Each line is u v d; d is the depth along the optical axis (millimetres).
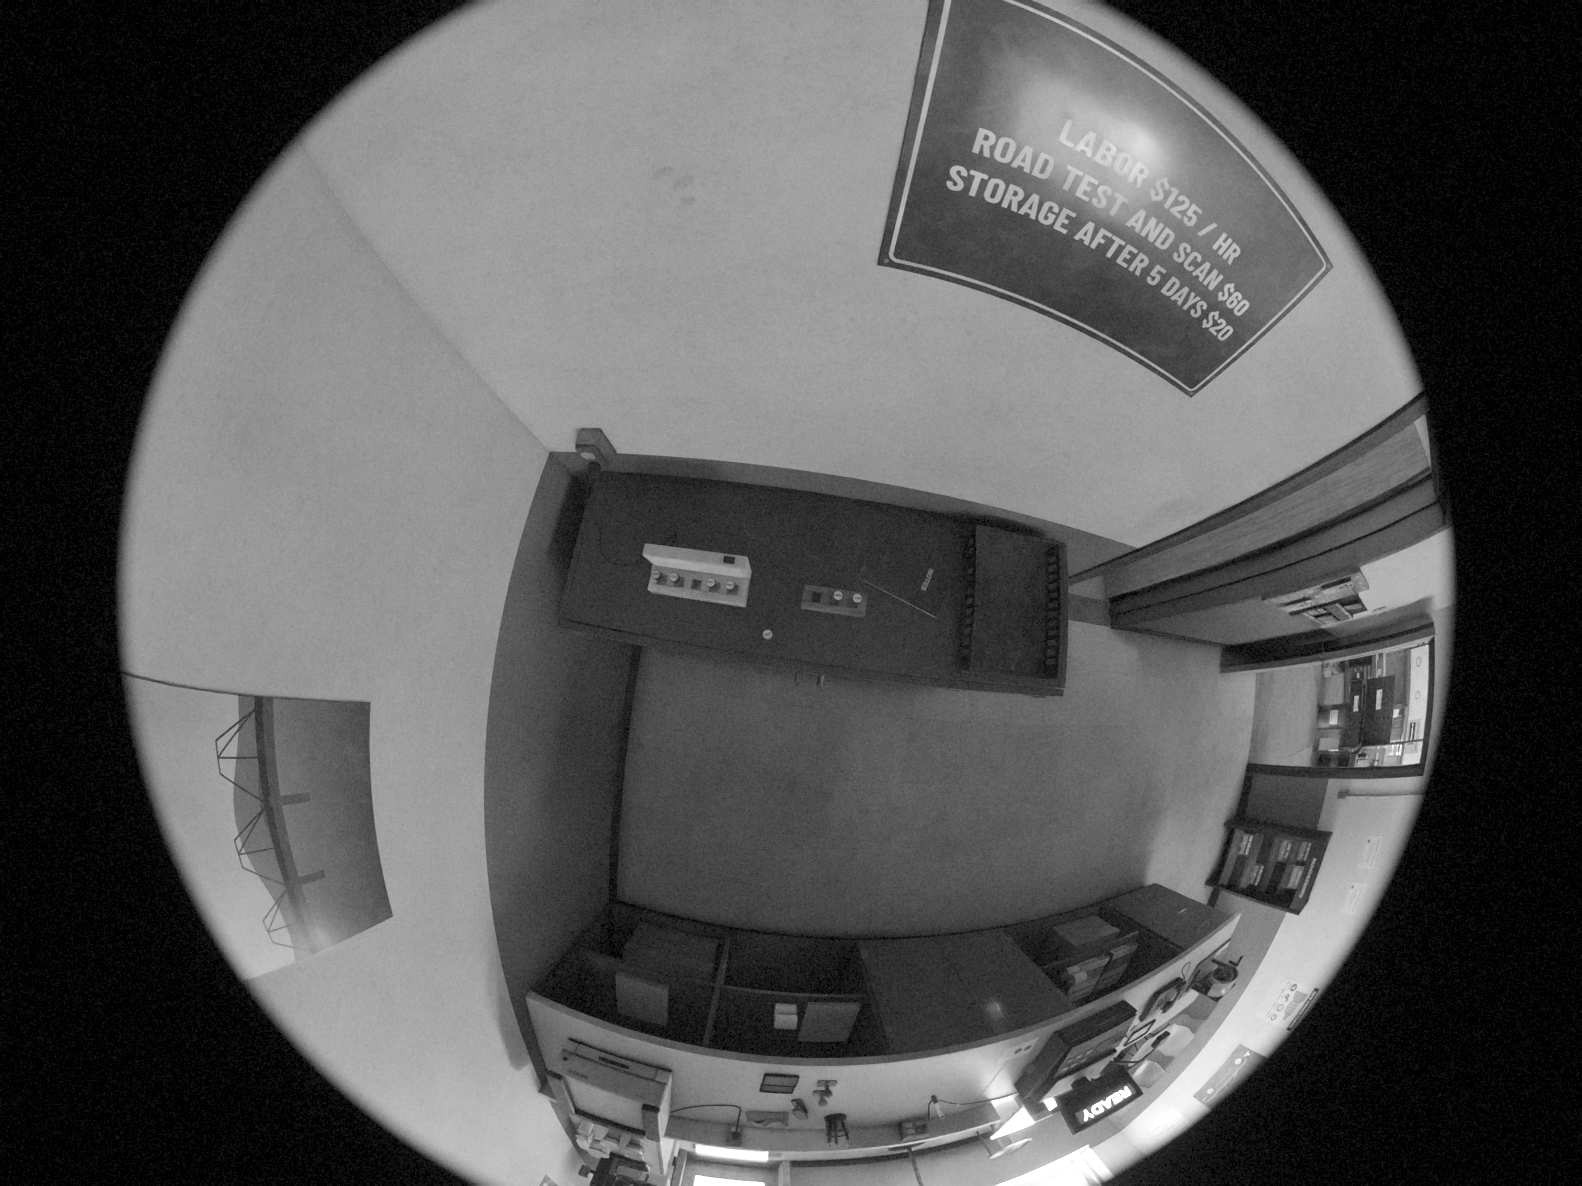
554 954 850
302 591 251
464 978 405
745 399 618
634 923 1370
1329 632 777
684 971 1110
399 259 222
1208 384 278
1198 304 186
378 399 326
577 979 930
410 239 200
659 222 288
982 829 1582
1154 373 322
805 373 536
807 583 892
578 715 1189
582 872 1170
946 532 921
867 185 231
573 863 1107
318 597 282
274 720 180
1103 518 739
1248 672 1629
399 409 376
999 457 642
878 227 279
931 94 116
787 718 1695
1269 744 1562
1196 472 453
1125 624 1660
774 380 561
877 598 887
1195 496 517
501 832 727
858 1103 516
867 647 865
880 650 864
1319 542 443
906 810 1611
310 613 267
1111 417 440
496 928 604
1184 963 539
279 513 194
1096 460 554
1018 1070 507
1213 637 1560
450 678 599
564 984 827
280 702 197
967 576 883
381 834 349
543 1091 374
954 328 393
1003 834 1573
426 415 440
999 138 139
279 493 188
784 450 768
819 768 1652
